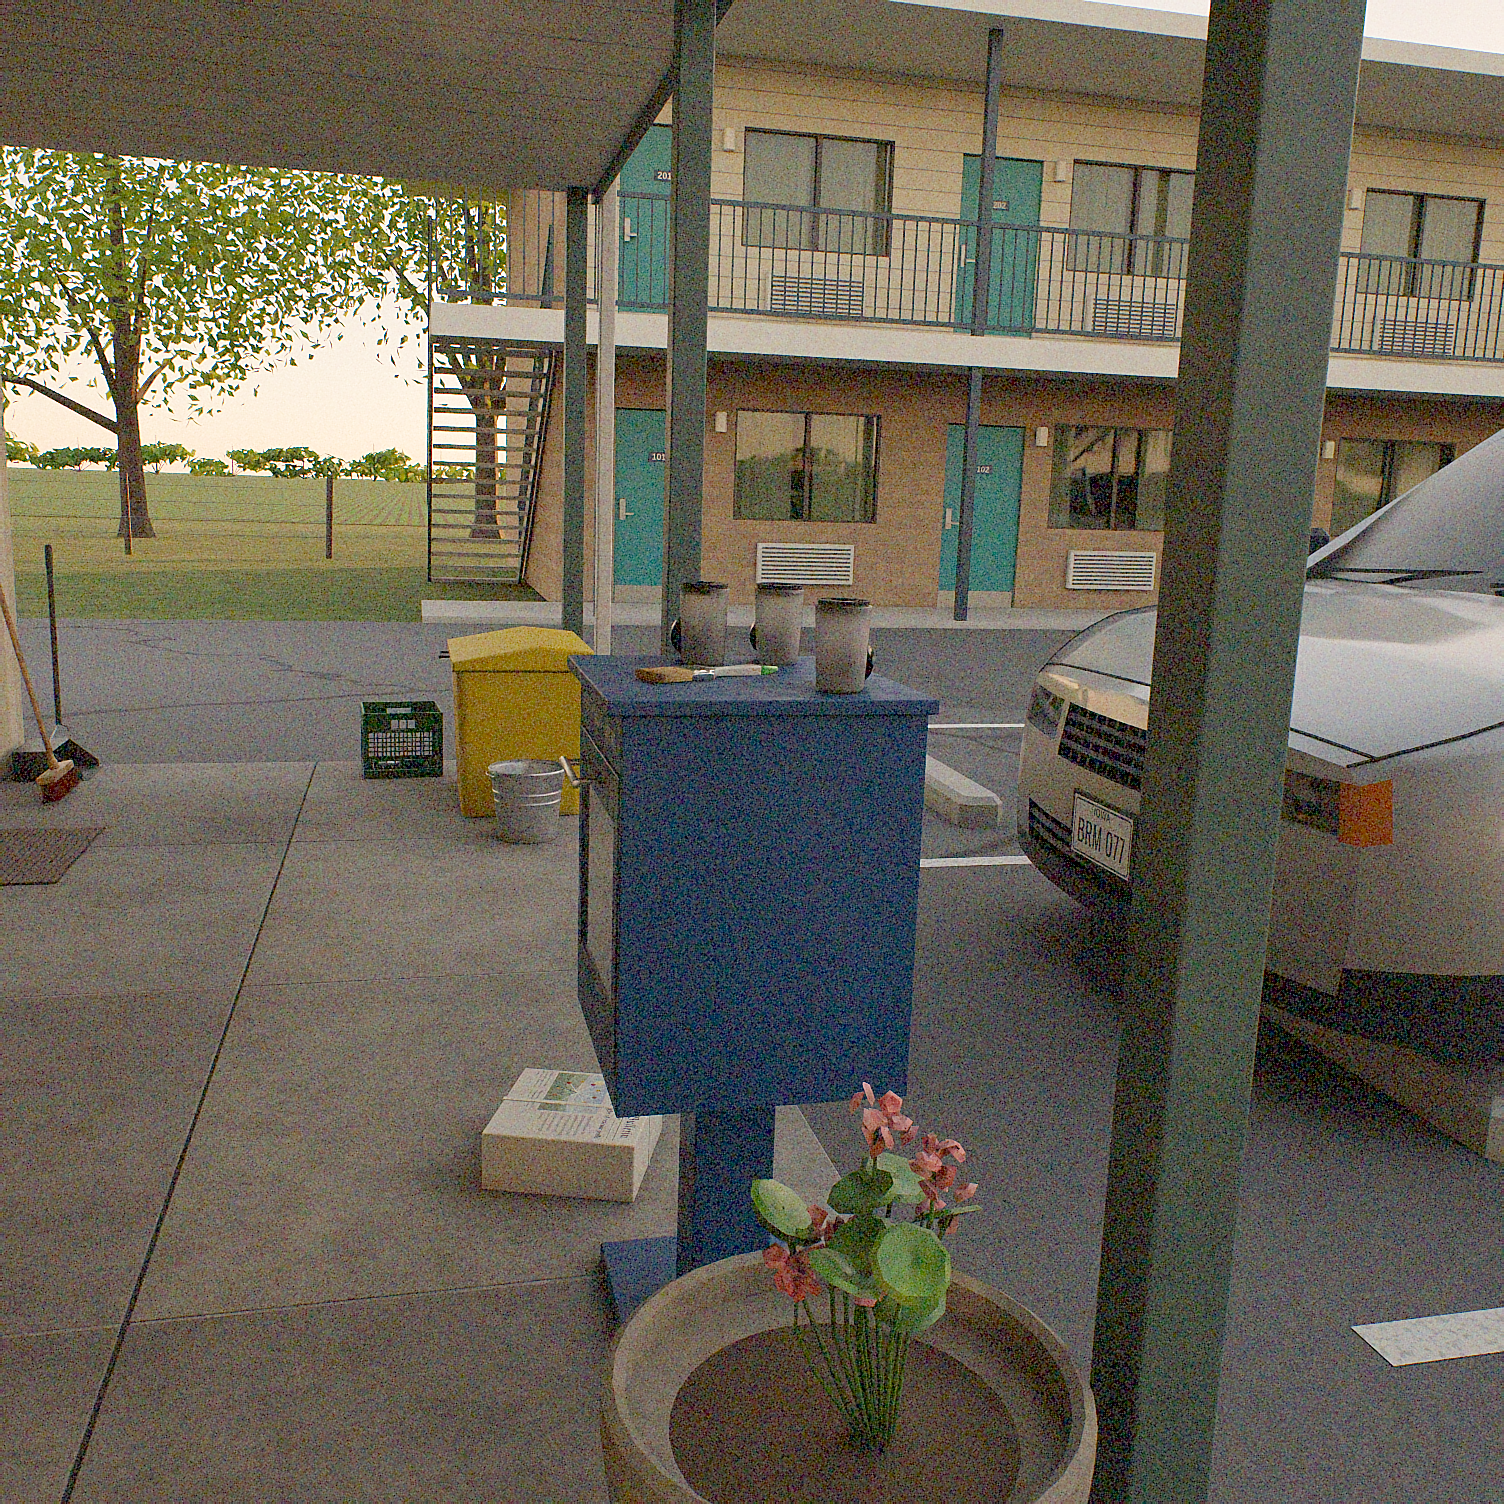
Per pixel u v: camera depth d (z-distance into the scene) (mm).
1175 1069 1225
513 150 5233
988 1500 1212
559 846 4853
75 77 4453
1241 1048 1237
